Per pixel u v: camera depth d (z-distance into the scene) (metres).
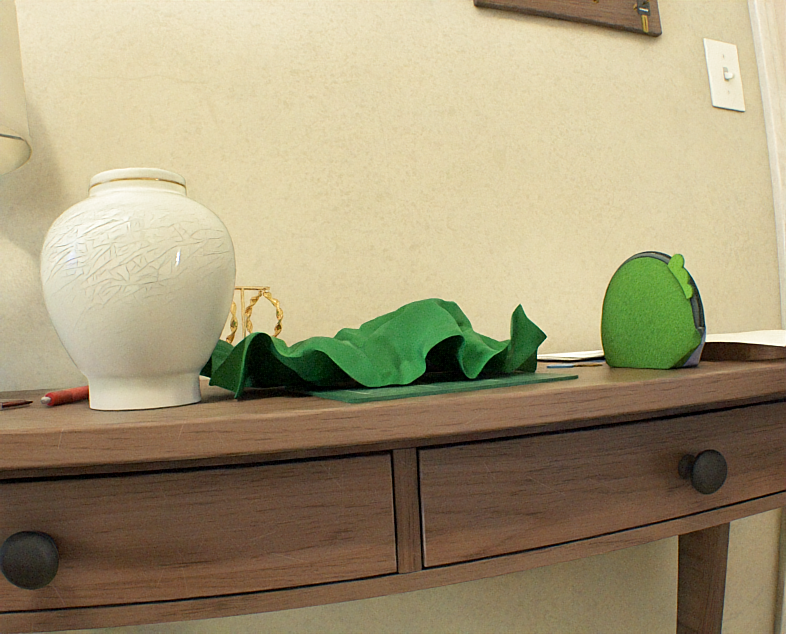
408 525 0.396
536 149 0.778
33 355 0.614
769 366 0.438
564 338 0.790
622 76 0.818
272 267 0.687
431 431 0.358
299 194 0.695
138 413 0.353
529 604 0.780
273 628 0.687
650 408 0.402
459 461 0.404
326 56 0.701
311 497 0.377
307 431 0.338
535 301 0.778
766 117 0.895
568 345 0.792
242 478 0.365
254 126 0.679
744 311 0.881
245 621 0.678
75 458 0.303
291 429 0.335
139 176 0.372
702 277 0.856
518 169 0.771
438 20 0.741
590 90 0.803
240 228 0.677
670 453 0.453
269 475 0.370
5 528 0.325
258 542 0.368
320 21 0.699
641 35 0.829
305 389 0.442
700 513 0.466
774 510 0.907
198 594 0.357
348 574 0.383
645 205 0.827
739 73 0.878
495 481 0.411
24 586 0.301
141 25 0.641
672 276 0.470
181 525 0.355
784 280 0.895
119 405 0.368
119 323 0.347
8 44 0.445
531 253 0.776
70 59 0.619
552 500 0.423
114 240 0.339
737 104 0.875
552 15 0.777
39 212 0.614
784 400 0.492
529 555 0.421
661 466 0.450
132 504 0.347
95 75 0.628
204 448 0.322
